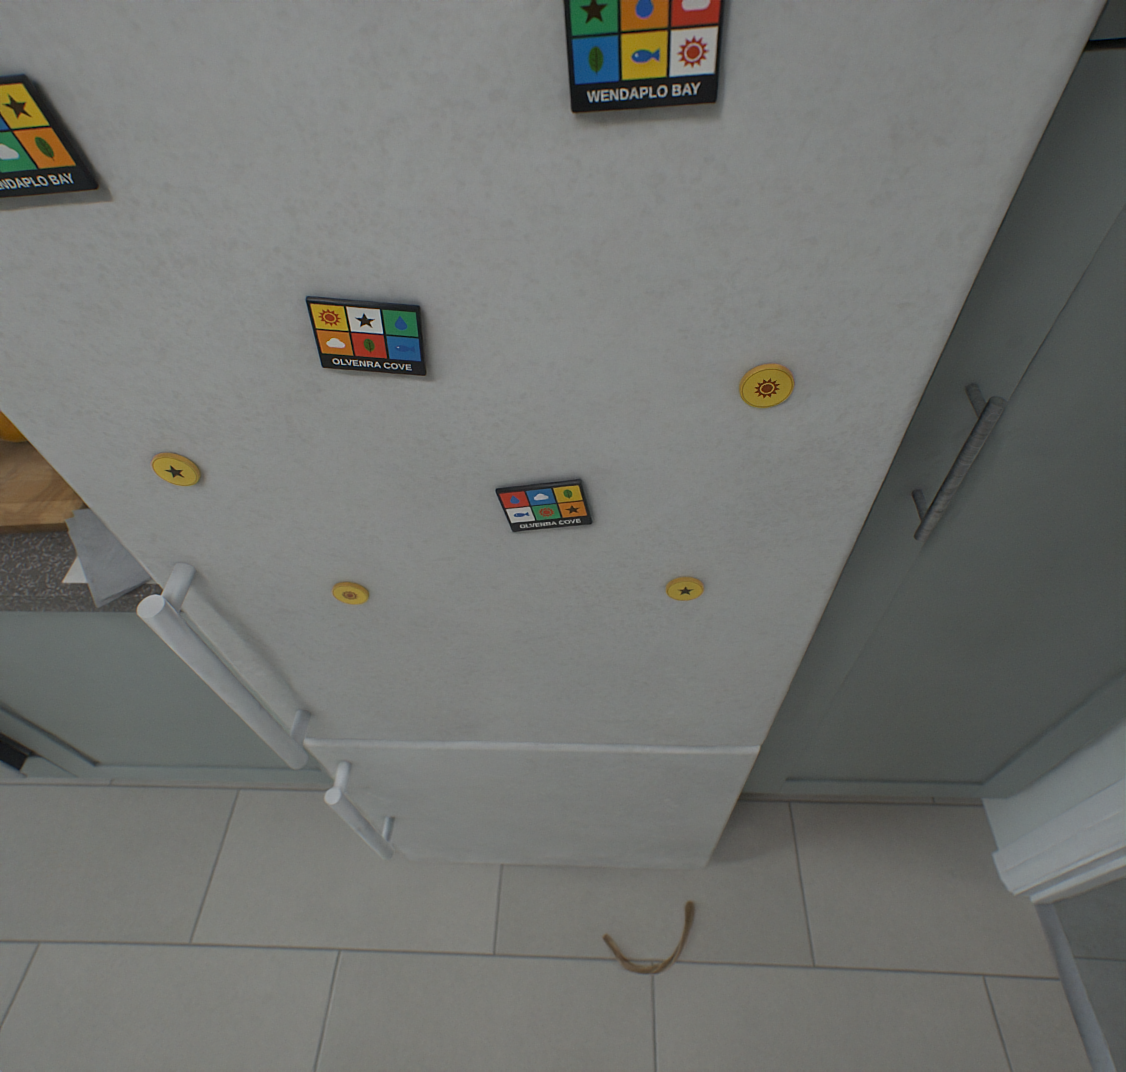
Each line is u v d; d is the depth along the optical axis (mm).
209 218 354
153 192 344
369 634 683
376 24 286
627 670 722
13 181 337
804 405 435
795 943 1333
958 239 347
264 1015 1305
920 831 1443
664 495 506
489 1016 1286
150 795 1568
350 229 355
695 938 1346
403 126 316
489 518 535
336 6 281
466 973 1329
